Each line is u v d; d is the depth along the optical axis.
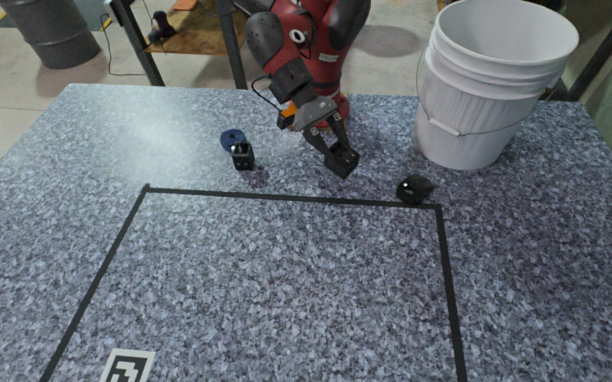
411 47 2.685
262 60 0.691
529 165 0.962
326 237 0.844
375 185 0.940
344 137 0.747
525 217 0.856
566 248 0.799
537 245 0.807
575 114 1.085
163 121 1.147
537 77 0.695
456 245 0.816
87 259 0.833
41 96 2.478
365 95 1.190
